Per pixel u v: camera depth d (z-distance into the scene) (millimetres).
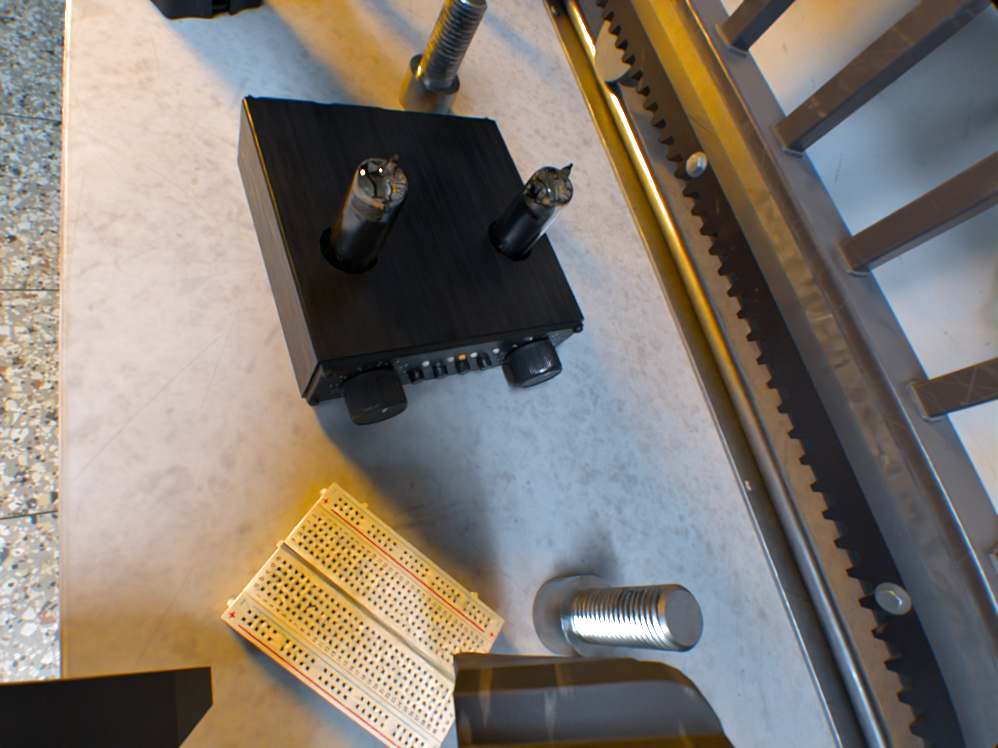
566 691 55
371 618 173
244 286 207
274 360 201
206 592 163
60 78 798
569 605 191
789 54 462
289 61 264
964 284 366
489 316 202
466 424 226
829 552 296
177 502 169
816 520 302
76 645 144
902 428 215
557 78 366
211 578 165
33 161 733
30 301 664
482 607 188
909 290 396
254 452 185
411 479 206
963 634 197
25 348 641
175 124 222
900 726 268
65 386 168
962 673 193
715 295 345
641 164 348
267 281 212
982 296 357
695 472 274
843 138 429
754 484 283
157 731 114
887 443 217
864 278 245
